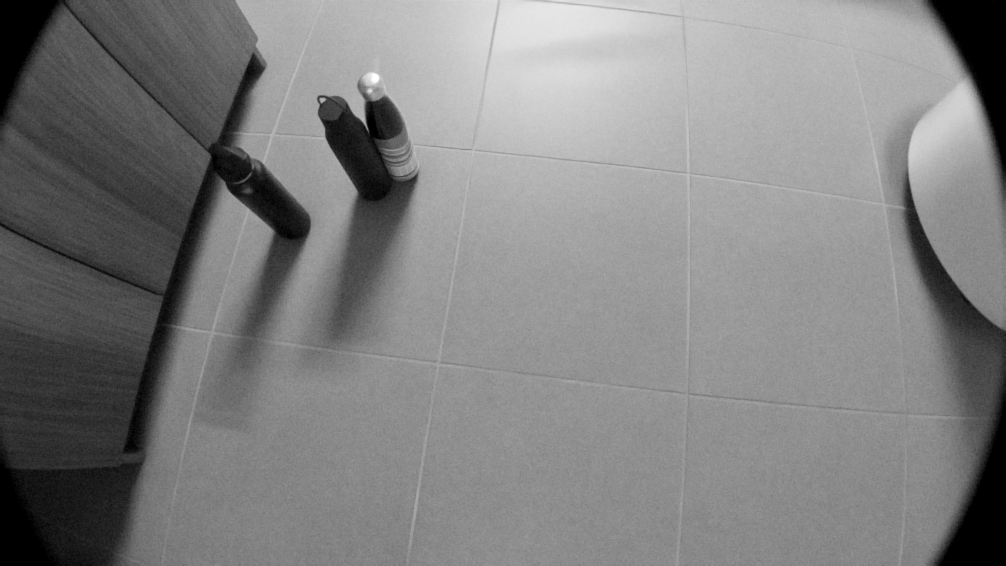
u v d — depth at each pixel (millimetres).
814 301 840
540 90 988
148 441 792
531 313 847
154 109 698
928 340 810
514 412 797
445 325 845
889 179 913
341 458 781
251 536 744
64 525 744
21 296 502
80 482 769
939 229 785
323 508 757
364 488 766
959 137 710
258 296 869
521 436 785
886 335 816
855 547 710
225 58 854
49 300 549
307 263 885
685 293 851
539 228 895
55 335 563
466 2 1070
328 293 867
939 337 811
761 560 714
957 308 826
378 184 862
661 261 870
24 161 479
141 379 813
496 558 730
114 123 622
